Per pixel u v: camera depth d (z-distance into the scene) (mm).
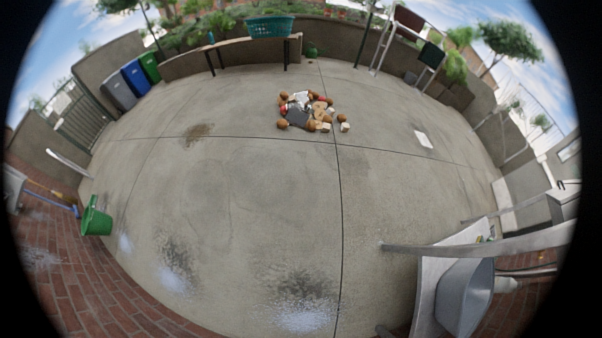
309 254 467
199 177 632
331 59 1856
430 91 1567
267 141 769
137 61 995
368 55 1674
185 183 608
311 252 471
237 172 657
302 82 1208
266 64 1560
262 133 803
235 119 878
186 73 1575
